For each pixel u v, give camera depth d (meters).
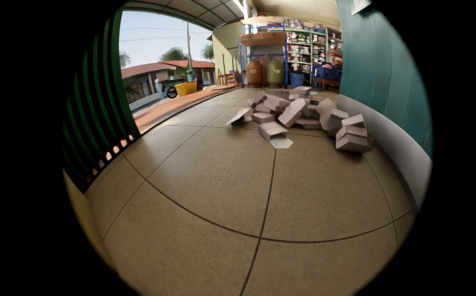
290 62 2.786
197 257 0.078
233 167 0.224
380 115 0.173
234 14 1.951
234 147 0.285
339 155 0.220
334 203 0.126
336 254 0.056
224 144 0.300
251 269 0.069
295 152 0.250
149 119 0.733
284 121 0.358
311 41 1.957
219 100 0.887
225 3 1.311
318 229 0.099
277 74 1.414
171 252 0.074
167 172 0.212
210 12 1.588
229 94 1.164
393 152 0.114
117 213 0.085
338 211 0.111
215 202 0.157
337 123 0.308
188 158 0.255
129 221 0.087
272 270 0.065
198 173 0.212
